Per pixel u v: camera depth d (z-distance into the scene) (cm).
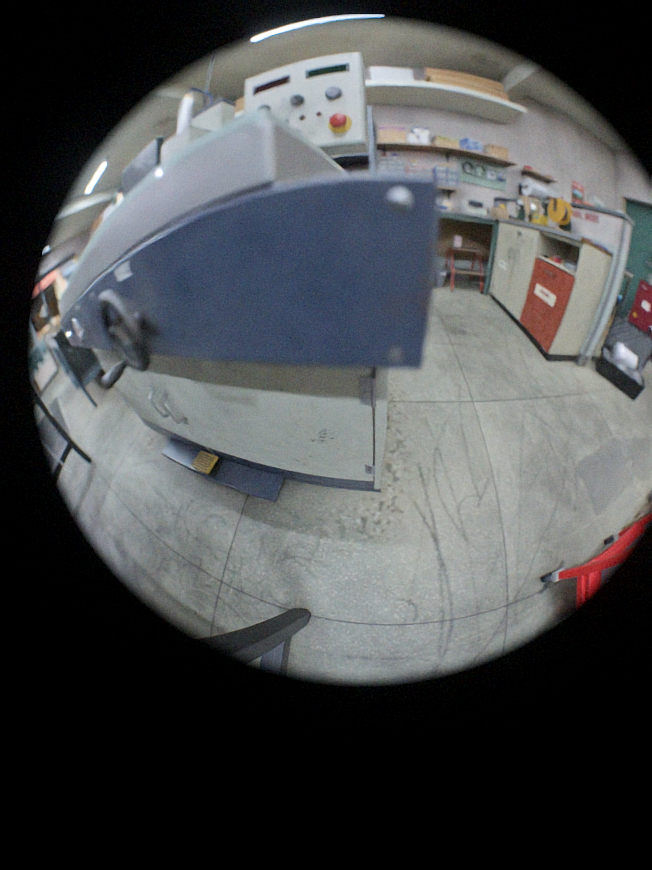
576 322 92.6
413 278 10.7
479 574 34.1
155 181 7.8
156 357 32.9
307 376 29.8
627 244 48.0
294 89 24.1
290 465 51.8
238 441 48.1
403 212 8.7
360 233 9.6
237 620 18.7
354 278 11.0
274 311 12.6
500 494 56.1
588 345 94.7
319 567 41.6
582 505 38.7
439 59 60.6
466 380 106.4
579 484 46.7
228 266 11.0
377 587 36.1
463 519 51.8
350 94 26.1
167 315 13.6
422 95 100.3
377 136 155.2
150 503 44.4
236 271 11.1
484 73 62.2
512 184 161.7
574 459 56.8
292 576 37.9
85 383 66.0
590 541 24.1
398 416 91.0
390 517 56.0
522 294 137.2
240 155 8.0
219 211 8.9
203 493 56.8
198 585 25.0
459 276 244.6
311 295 11.8
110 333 11.8
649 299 82.1
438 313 170.7
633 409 61.6
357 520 55.6
